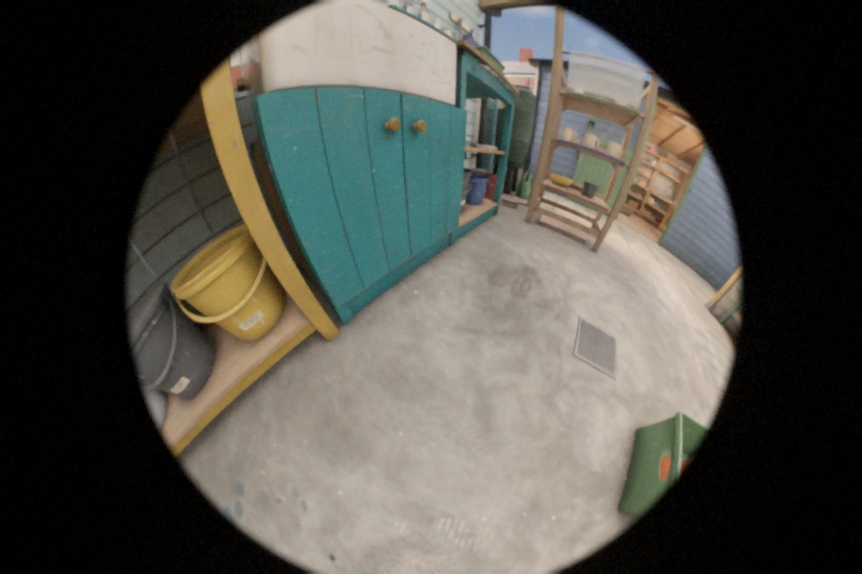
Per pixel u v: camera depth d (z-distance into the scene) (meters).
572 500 0.166
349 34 0.113
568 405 0.348
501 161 0.957
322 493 0.198
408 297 0.640
